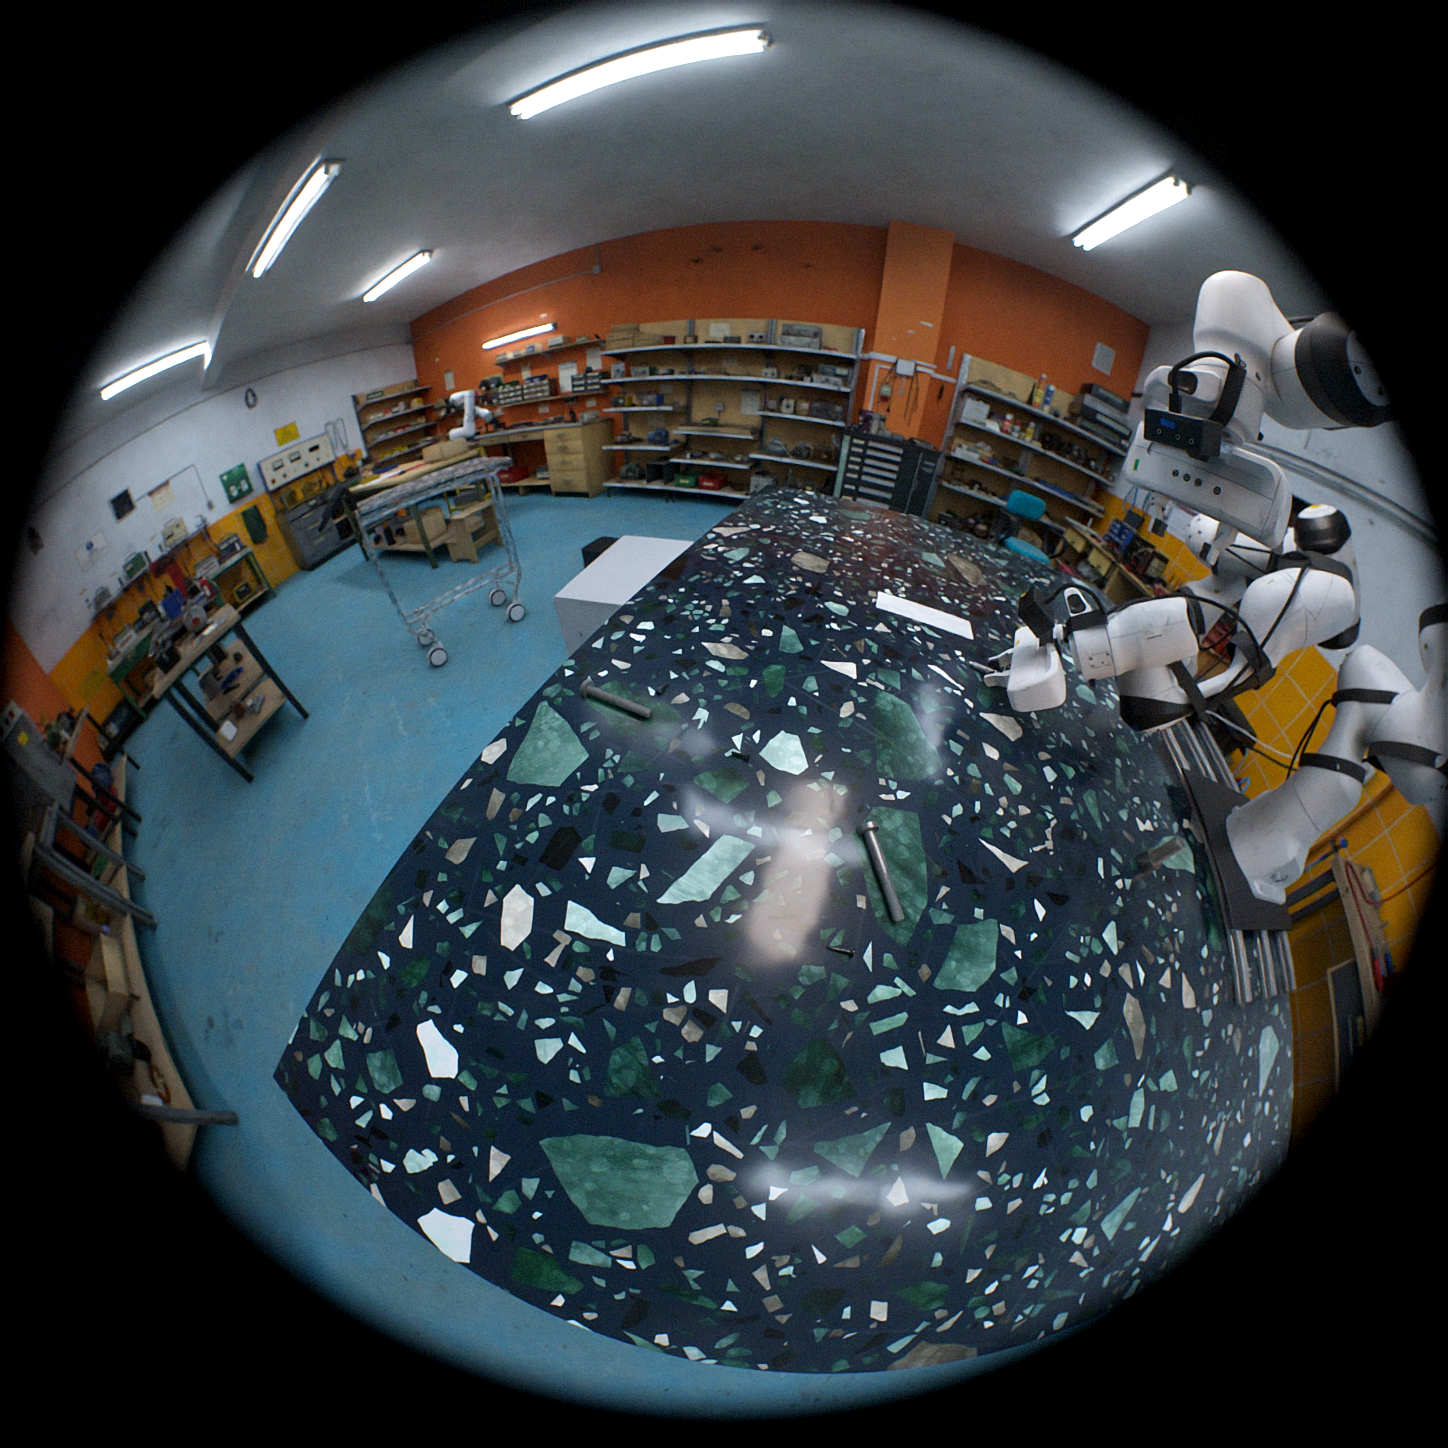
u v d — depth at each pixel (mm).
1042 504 2119
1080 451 1979
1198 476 152
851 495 2811
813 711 442
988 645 576
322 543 2817
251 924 610
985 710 460
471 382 3329
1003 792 366
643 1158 137
